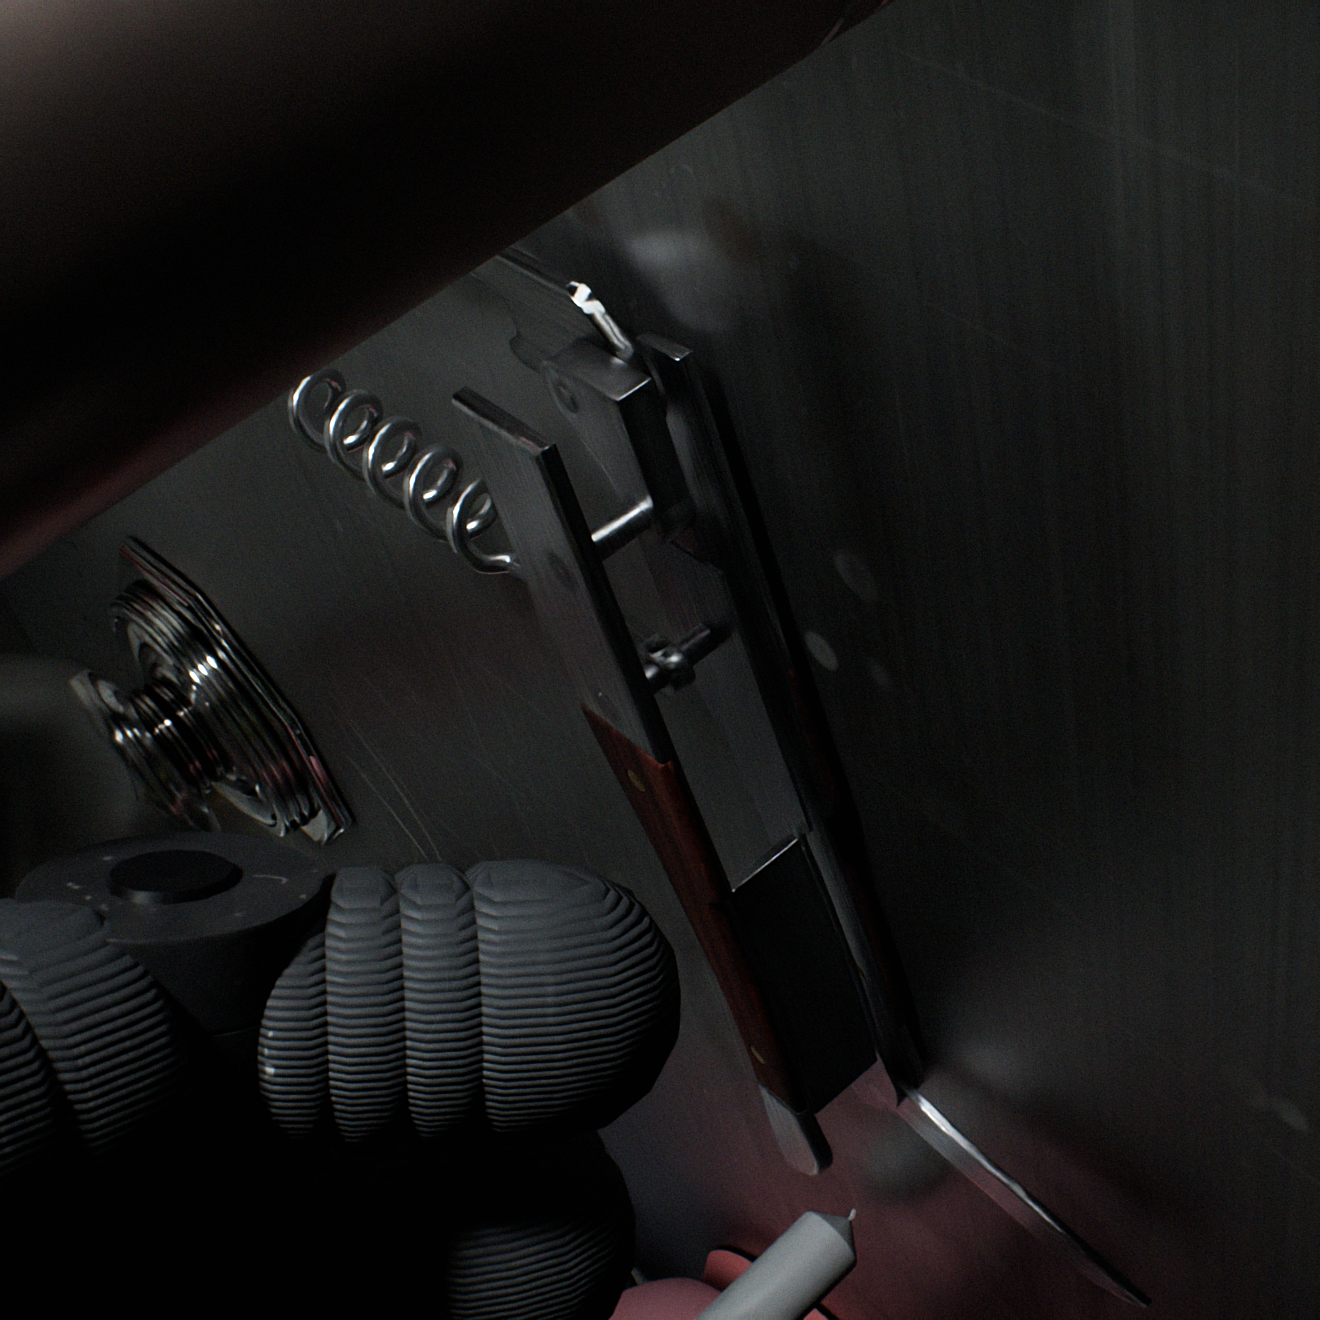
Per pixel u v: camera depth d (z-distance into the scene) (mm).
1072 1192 245
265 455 312
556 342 195
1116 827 181
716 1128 356
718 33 107
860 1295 353
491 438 181
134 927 89
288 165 92
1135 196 129
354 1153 95
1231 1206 212
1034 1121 240
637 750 203
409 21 93
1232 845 168
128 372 91
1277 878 166
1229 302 128
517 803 324
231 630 406
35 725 386
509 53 97
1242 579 145
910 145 143
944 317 153
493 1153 106
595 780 286
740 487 196
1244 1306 226
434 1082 93
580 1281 105
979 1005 230
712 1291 393
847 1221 315
